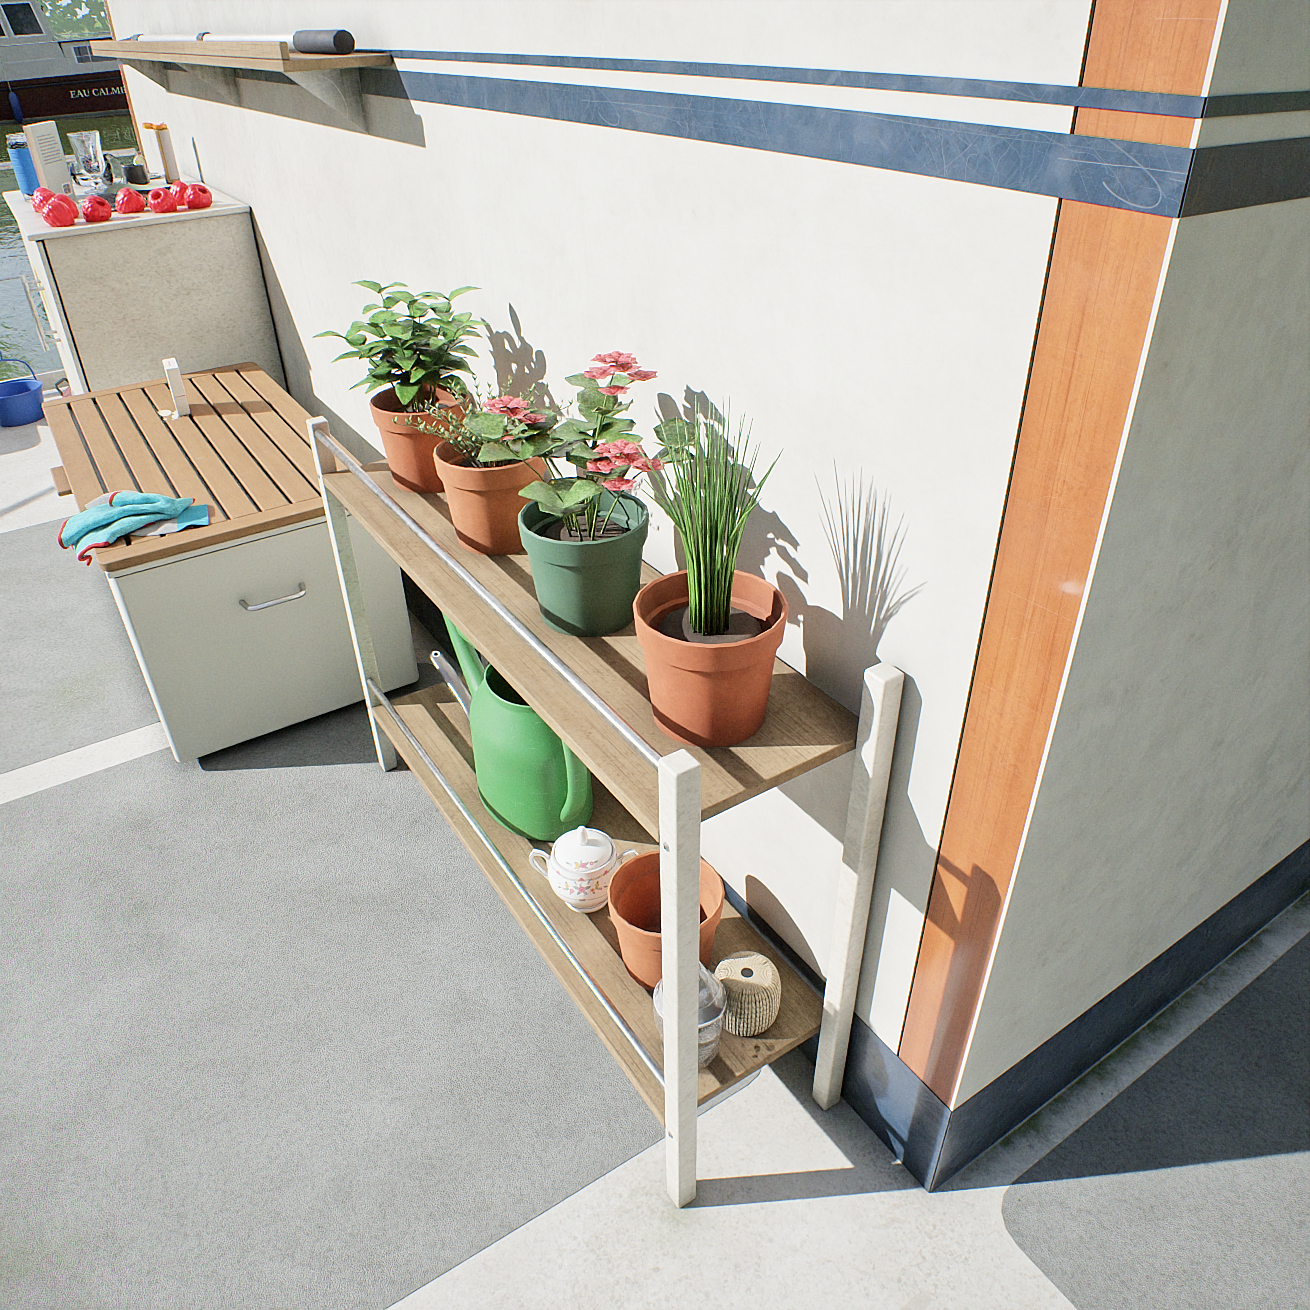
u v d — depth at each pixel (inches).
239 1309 39.14
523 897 47.69
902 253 27.82
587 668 38.83
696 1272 40.27
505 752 51.18
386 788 65.87
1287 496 30.50
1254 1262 39.78
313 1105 46.77
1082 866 34.90
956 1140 41.33
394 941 55.08
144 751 69.56
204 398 84.57
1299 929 54.36
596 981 46.00
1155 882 40.30
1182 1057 47.94
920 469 29.92
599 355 37.64
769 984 42.32
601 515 42.27
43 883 58.98
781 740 34.89
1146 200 21.46
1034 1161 43.84
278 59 50.40
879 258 28.60
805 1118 45.91
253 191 86.38
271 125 75.60
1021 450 26.57
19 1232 41.64
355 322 48.08
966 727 31.80
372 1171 44.03
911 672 33.20
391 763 67.20
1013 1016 38.14
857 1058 44.38
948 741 32.72
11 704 74.52
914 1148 42.63
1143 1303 38.67
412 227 57.81
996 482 27.62
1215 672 33.64
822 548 35.12
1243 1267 39.63
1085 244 23.08
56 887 58.70
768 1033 43.49
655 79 34.56
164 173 101.83
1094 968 41.01
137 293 87.16
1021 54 22.82
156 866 60.11
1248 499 29.04
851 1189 43.04
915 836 35.81
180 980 52.95
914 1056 40.44
